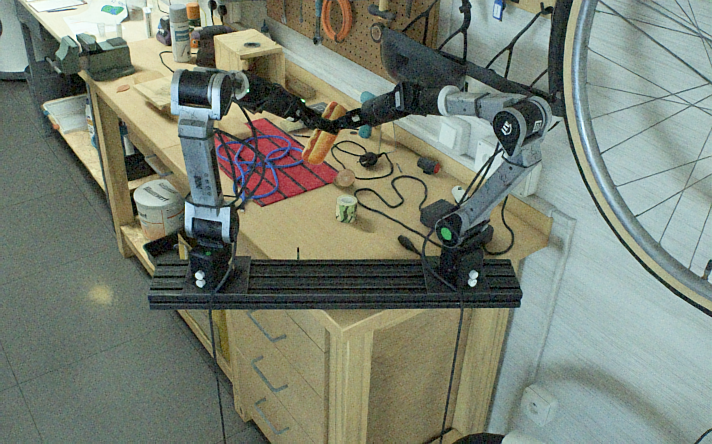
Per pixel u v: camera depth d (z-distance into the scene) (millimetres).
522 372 1958
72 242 3118
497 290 1449
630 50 1368
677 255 1425
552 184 1653
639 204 1466
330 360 1605
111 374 2473
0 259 2996
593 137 1126
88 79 2427
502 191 1268
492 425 2156
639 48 1350
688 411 1517
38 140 3909
